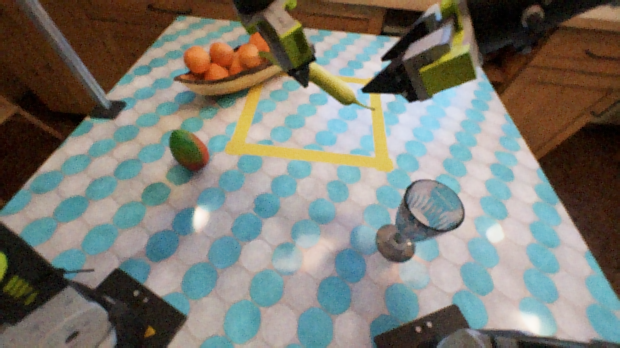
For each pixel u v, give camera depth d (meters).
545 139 1.354
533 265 0.436
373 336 0.361
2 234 0.151
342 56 0.813
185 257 0.411
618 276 1.244
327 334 0.359
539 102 1.177
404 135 0.611
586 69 1.025
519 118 1.261
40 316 0.200
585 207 1.478
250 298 0.381
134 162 0.518
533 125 1.287
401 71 0.200
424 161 0.565
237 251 0.422
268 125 0.605
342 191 0.505
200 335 0.350
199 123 0.595
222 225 0.447
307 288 0.394
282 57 0.246
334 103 0.669
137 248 0.415
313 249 0.431
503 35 0.199
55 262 0.395
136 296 0.356
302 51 0.229
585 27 0.883
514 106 1.208
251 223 0.453
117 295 0.359
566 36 0.934
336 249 0.433
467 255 0.440
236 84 0.619
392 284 0.404
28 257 0.170
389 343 0.344
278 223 0.456
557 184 1.572
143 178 0.496
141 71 0.704
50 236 0.419
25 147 1.505
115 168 0.506
